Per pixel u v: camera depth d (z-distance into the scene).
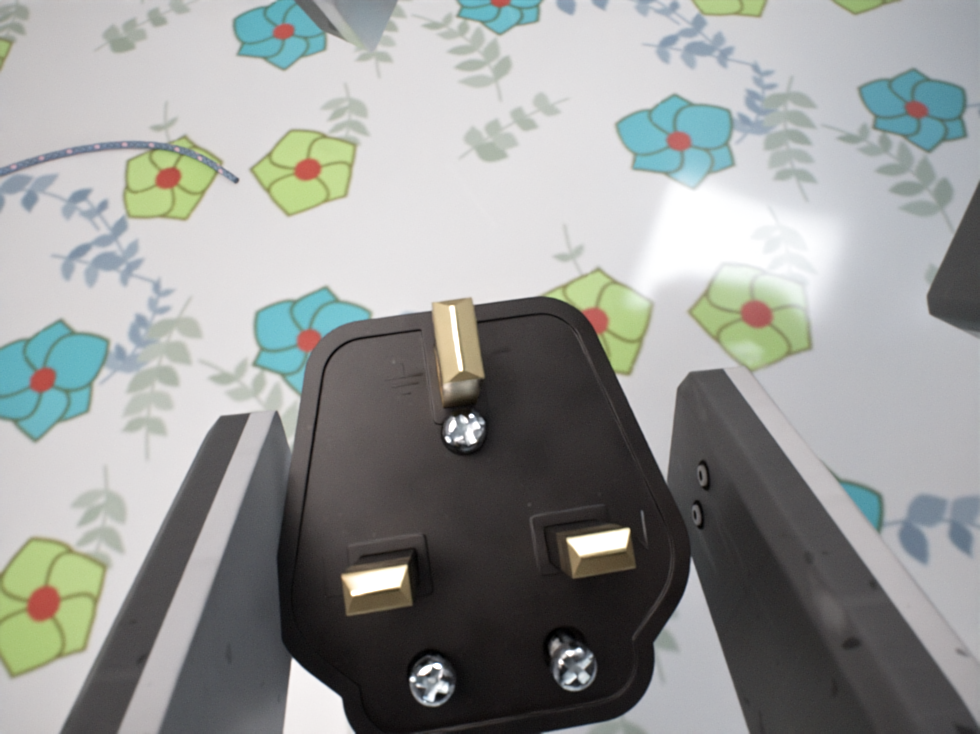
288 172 0.314
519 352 0.092
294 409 0.270
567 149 0.311
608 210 0.298
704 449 0.084
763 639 0.070
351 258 0.295
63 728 0.054
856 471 0.251
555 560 0.083
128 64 0.345
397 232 0.299
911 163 0.300
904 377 0.263
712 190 0.299
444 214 0.301
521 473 0.089
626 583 0.088
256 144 0.321
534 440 0.090
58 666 0.238
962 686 0.050
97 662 0.059
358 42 0.089
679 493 0.096
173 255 0.300
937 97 0.313
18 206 0.314
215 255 0.299
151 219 0.308
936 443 0.253
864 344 0.269
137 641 0.059
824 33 0.331
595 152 0.310
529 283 0.286
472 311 0.070
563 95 0.323
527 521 0.089
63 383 0.279
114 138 0.327
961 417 0.256
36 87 0.342
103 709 0.054
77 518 0.258
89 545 0.254
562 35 0.338
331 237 0.299
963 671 0.051
